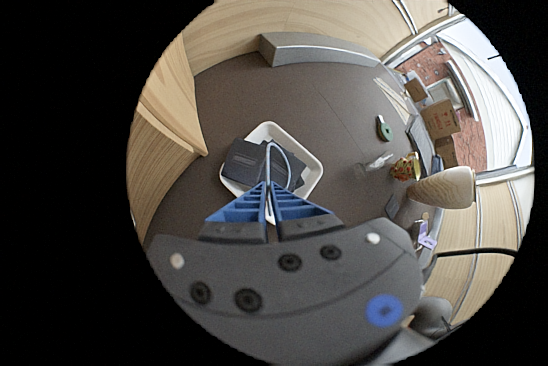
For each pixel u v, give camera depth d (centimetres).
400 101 78.6
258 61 27.4
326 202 33.3
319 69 41.3
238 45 17.5
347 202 36.8
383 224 5.6
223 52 15.2
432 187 39.9
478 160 157.3
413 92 107.3
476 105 99.3
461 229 59.1
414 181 64.9
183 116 8.4
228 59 20.2
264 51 25.6
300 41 26.9
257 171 22.2
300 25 23.9
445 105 82.3
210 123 19.4
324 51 35.6
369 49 64.7
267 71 29.3
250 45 21.7
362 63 60.1
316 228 5.4
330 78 43.2
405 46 58.9
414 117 91.3
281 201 8.2
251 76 26.2
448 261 46.3
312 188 29.2
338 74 46.7
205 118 18.3
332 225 5.8
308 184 29.8
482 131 115.0
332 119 39.3
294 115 32.6
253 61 26.3
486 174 57.9
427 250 65.8
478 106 94.8
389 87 74.8
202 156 17.9
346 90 46.5
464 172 26.5
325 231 5.6
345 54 43.6
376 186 44.6
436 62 123.2
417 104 124.5
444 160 121.8
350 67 54.1
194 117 14.1
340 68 48.9
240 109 24.4
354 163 40.7
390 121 60.6
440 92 389.4
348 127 42.3
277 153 25.3
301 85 35.4
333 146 37.6
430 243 45.9
